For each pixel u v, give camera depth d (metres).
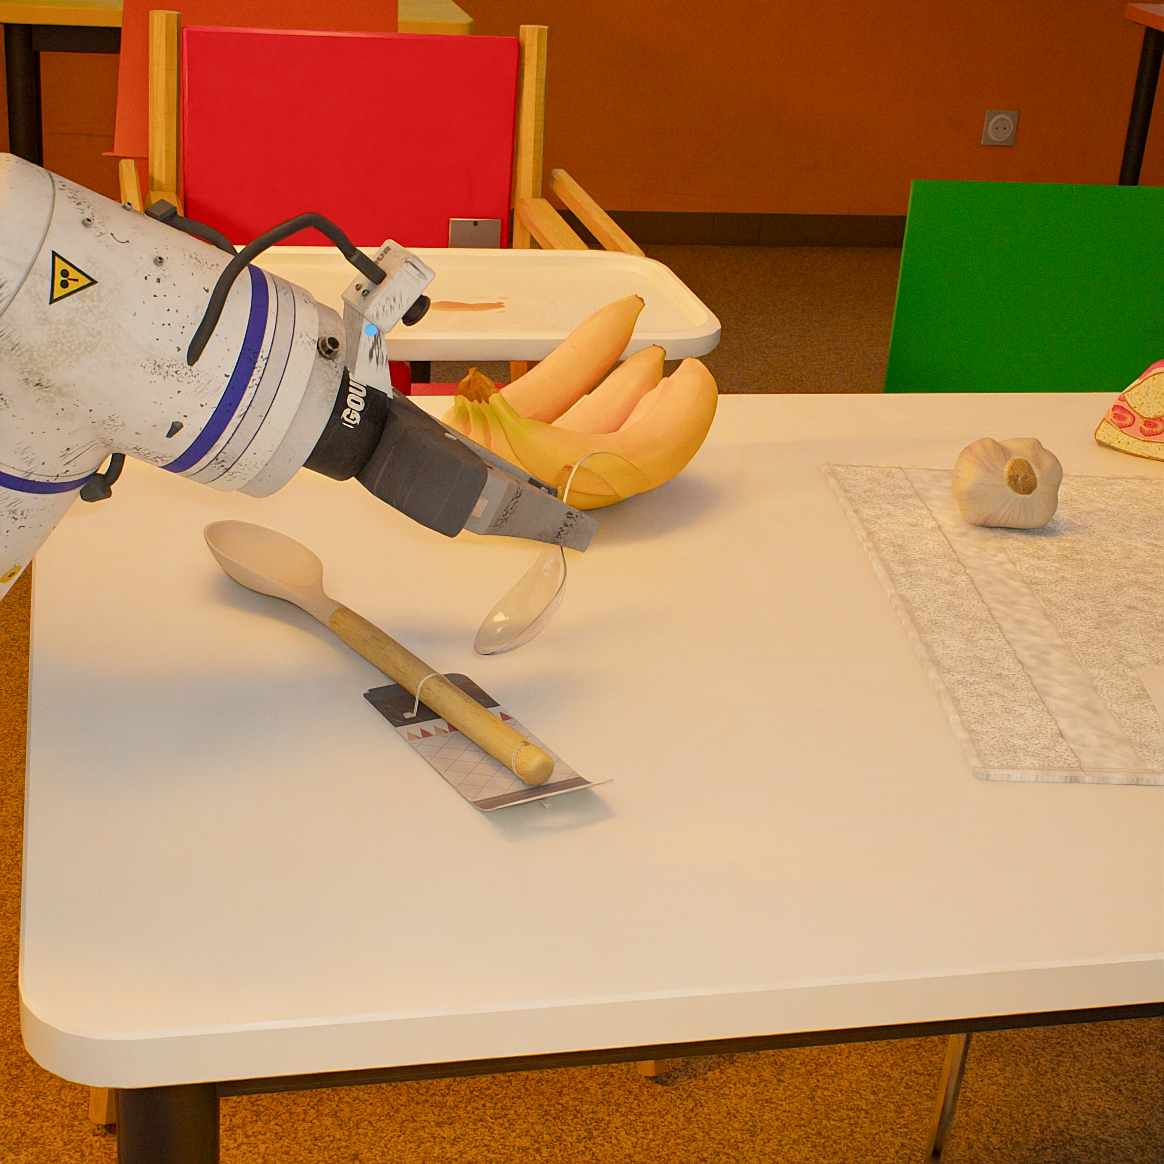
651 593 1.113
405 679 0.965
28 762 0.896
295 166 1.888
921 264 1.787
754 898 0.836
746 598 1.116
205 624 1.036
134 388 0.847
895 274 4.731
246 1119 1.815
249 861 0.834
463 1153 1.794
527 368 2.014
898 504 1.256
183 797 0.877
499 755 0.911
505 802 0.886
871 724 0.988
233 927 0.789
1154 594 1.154
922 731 0.985
